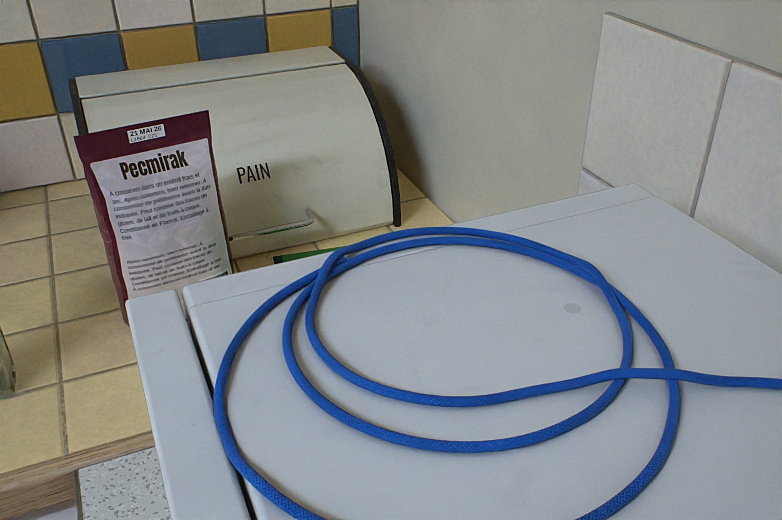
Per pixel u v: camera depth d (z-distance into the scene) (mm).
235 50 1131
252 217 922
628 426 322
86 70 1059
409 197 1085
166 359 364
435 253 443
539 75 756
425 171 1081
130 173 732
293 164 934
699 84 548
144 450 668
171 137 749
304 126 950
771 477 297
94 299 869
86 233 1000
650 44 585
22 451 668
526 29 759
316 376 350
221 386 338
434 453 309
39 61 1028
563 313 392
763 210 519
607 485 294
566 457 307
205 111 755
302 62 1039
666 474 299
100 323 830
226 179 905
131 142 729
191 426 325
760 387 340
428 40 975
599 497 289
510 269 428
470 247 449
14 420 701
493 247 446
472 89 894
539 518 281
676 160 587
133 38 1063
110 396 729
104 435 684
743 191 532
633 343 370
